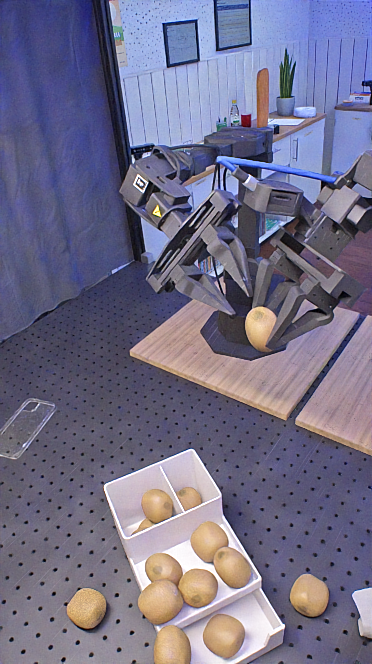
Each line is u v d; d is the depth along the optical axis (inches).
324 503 28.21
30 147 42.48
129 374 40.08
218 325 42.32
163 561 21.97
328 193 18.54
